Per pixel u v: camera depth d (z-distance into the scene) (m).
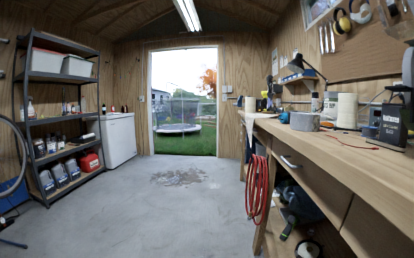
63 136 1.605
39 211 0.913
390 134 0.227
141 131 2.937
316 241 0.638
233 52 2.572
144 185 1.834
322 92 1.125
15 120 0.921
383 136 0.251
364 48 0.565
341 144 0.268
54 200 1.168
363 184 0.137
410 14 0.192
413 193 0.066
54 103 1.511
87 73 1.727
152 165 2.505
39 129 1.282
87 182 1.717
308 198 1.124
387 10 0.311
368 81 0.605
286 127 0.508
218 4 2.345
